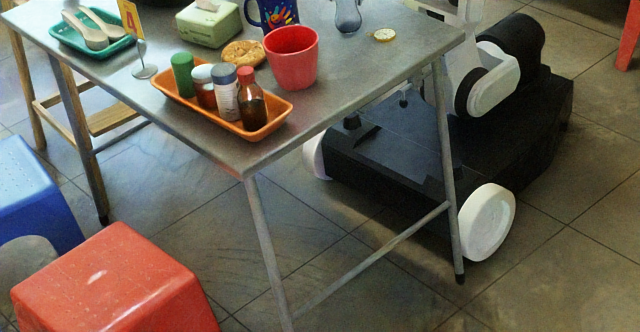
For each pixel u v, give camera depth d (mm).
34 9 2349
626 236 2554
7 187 2265
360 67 2002
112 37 2167
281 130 1868
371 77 1969
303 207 2787
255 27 2172
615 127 2899
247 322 2475
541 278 2474
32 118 3066
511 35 2703
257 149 1831
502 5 3496
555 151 2766
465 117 2635
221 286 2584
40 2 2372
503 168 2554
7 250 2795
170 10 2275
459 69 2552
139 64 2100
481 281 2489
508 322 2377
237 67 2027
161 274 1984
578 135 2890
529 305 2411
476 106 2591
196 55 2111
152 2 2269
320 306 2487
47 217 2260
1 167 2326
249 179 1866
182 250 2708
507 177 2585
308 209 2778
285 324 2089
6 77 3509
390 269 2558
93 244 2077
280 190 2856
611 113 2951
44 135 3134
